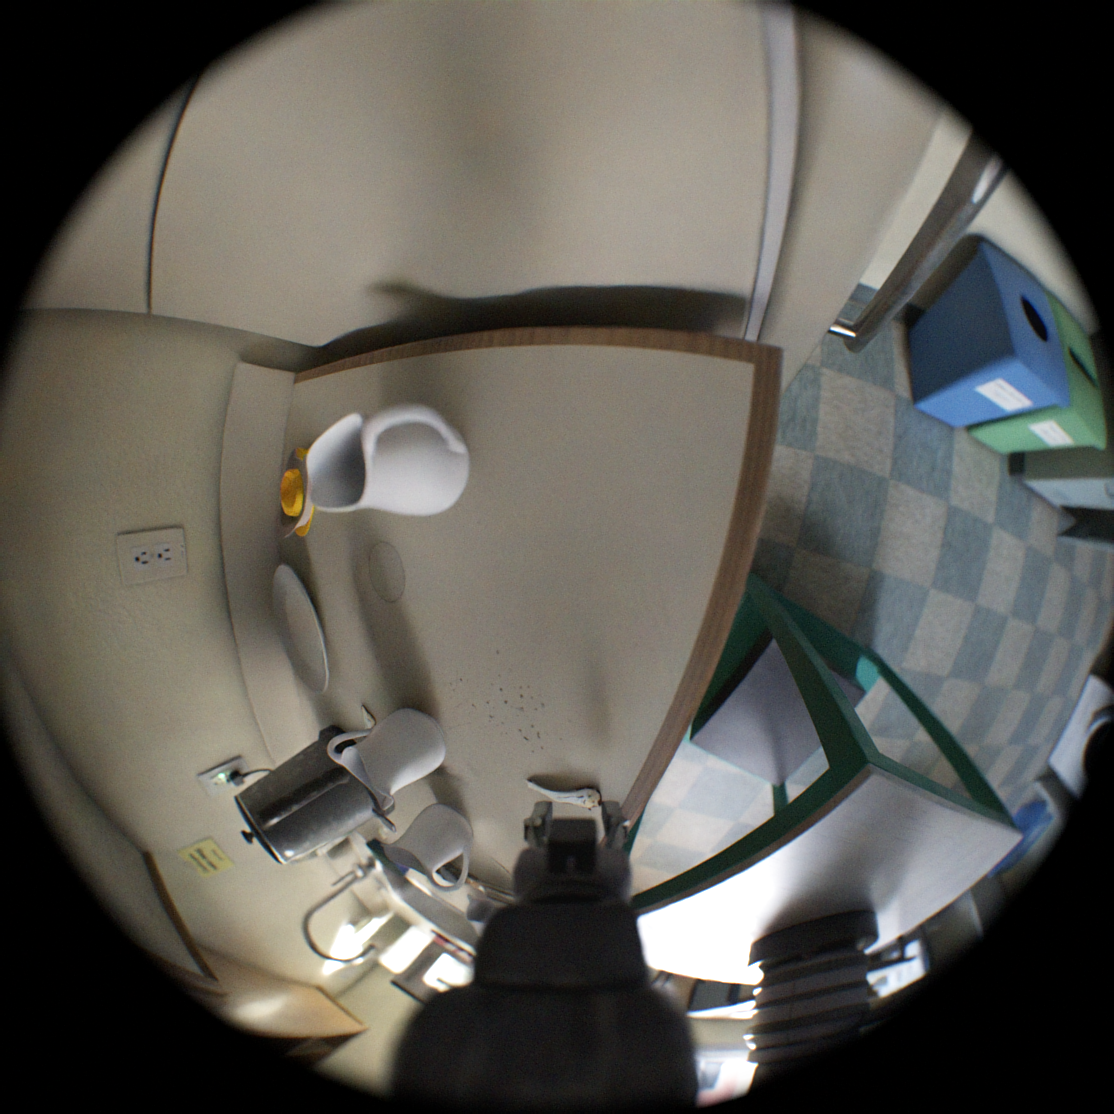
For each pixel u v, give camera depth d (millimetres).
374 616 305
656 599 188
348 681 354
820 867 144
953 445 545
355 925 520
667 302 196
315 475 173
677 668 186
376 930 586
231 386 288
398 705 309
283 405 365
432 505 204
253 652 383
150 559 218
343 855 550
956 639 567
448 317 280
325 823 265
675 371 169
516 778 251
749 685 741
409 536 268
